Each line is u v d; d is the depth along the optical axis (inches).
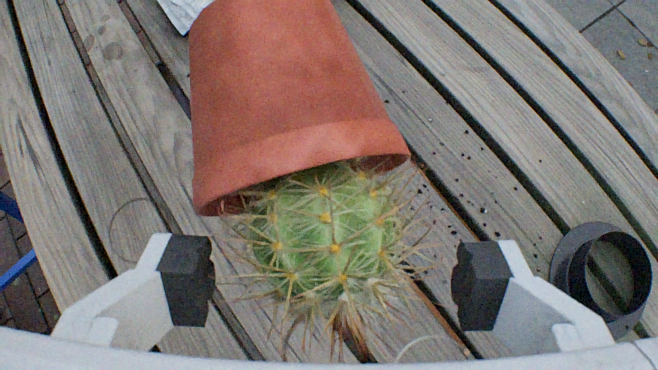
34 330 43.38
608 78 17.74
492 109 17.04
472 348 13.90
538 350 3.82
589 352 2.78
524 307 3.91
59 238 15.15
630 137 16.68
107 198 15.74
